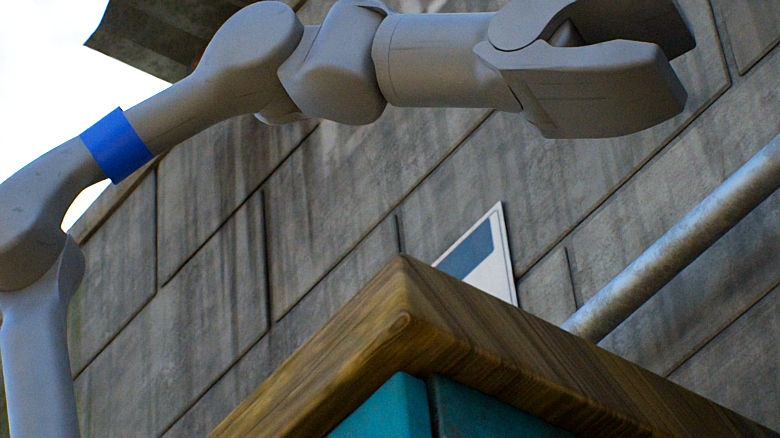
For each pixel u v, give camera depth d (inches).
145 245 110.81
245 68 62.24
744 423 41.11
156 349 104.97
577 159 82.12
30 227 61.55
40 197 62.32
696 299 73.01
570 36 57.89
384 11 61.48
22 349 59.04
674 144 77.77
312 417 38.07
